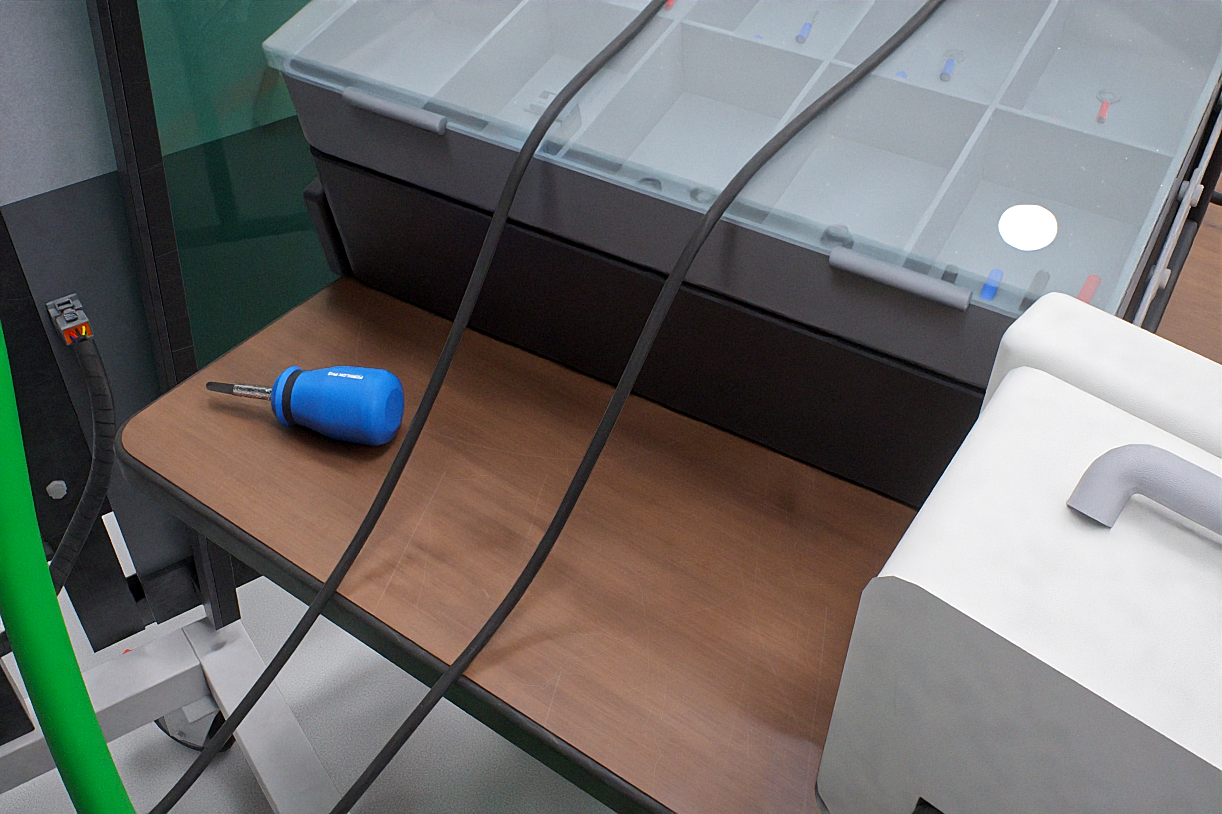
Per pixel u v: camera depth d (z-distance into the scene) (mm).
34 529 354
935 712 325
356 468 537
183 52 857
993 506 325
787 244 441
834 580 493
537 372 586
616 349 550
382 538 507
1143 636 296
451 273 577
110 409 892
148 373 992
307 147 960
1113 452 315
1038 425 341
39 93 814
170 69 858
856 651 335
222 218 951
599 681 456
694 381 536
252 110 914
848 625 477
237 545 512
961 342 431
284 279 1019
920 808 349
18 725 1064
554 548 504
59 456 986
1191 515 305
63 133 839
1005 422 344
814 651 467
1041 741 302
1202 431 330
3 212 845
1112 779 291
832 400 494
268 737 1078
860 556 503
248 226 969
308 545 504
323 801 1033
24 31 785
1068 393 348
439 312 610
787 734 440
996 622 302
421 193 542
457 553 501
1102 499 313
